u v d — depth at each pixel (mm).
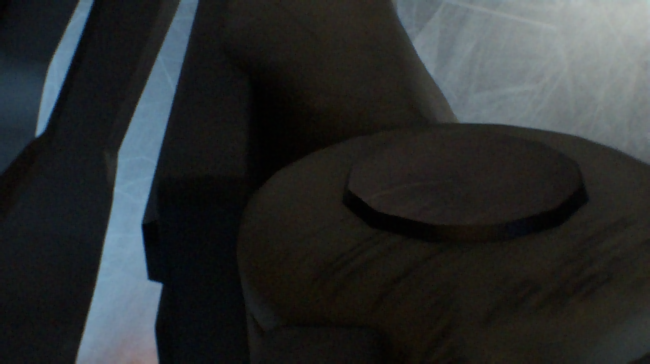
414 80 57
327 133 50
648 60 471
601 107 474
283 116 53
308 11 63
